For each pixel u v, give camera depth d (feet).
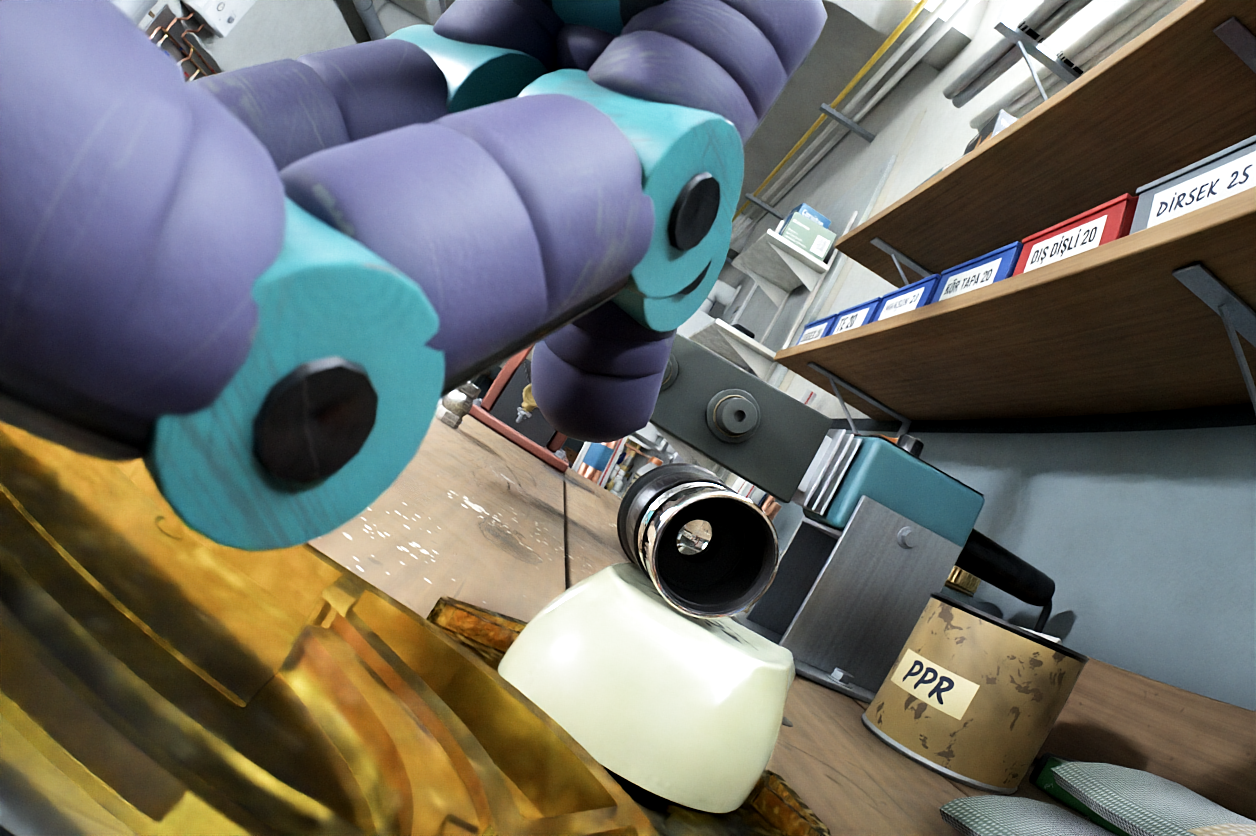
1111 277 1.349
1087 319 1.552
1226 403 1.466
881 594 1.377
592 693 0.420
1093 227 1.480
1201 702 0.959
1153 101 1.745
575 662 0.438
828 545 1.642
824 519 1.487
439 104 0.167
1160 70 1.640
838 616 1.351
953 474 2.662
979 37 6.282
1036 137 2.197
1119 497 1.702
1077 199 2.335
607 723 0.406
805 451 1.536
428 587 0.653
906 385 2.824
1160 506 1.526
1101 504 1.757
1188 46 1.513
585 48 0.185
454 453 1.660
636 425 0.248
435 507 1.012
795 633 1.328
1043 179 2.361
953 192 2.776
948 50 6.811
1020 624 1.747
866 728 0.998
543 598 0.872
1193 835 0.371
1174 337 1.382
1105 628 1.435
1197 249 1.102
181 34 9.902
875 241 3.529
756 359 6.344
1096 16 3.754
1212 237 1.050
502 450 2.406
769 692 0.449
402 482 1.031
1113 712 1.151
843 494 1.468
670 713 0.412
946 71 6.850
